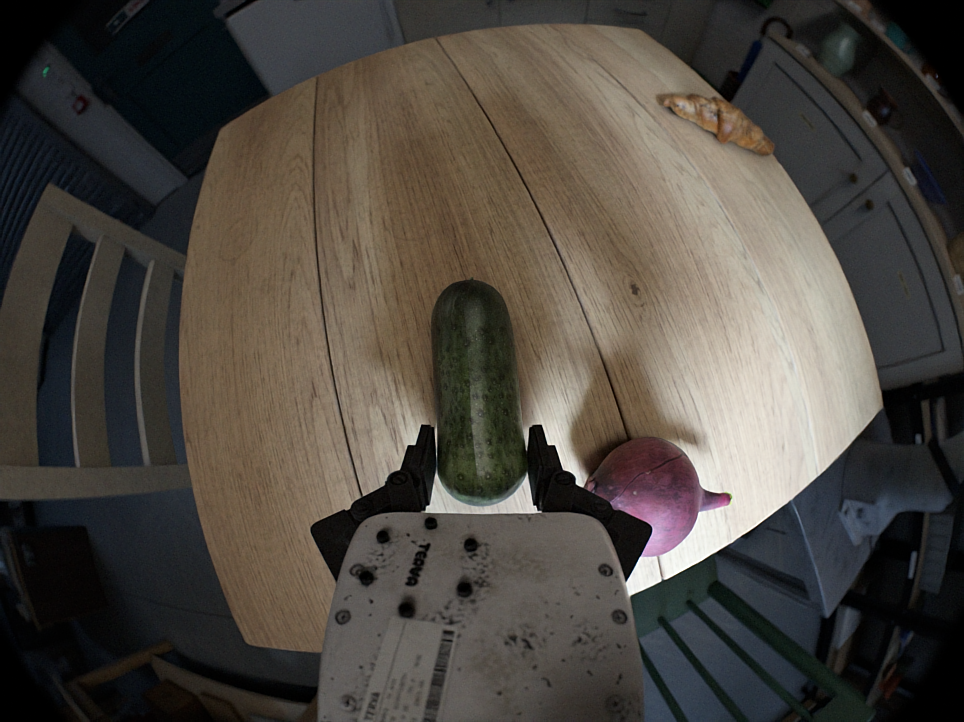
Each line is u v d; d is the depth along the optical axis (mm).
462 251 247
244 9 401
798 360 210
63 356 1245
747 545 796
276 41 589
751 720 537
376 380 231
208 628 827
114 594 841
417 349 234
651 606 418
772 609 712
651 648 753
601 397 219
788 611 692
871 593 453
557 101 281
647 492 142
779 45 355
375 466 219
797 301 221
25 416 97
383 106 296
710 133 267
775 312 222
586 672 56
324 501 216
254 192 285
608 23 814
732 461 201
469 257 245
